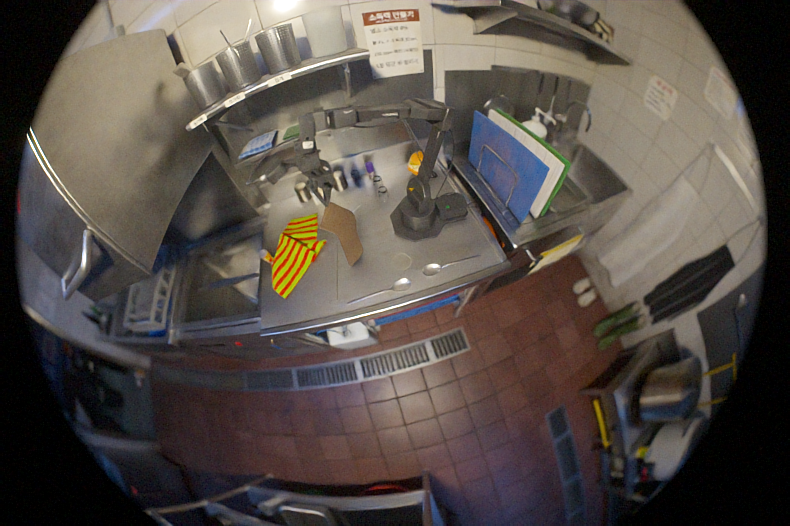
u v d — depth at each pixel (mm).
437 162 999
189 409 903
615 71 530
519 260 845
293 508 339
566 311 1211
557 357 1035
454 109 459
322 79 633
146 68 179
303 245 762
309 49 524
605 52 463
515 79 760
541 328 1190
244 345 780
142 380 935
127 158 201
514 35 565
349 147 909
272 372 1228
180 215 756
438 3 455
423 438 893
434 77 723
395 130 898
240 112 611
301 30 456
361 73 654
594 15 235
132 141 208
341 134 846
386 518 374
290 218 913
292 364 1257
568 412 759
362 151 945
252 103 608
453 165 1004
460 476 670
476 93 811
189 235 871
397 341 1314
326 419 1009
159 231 305
